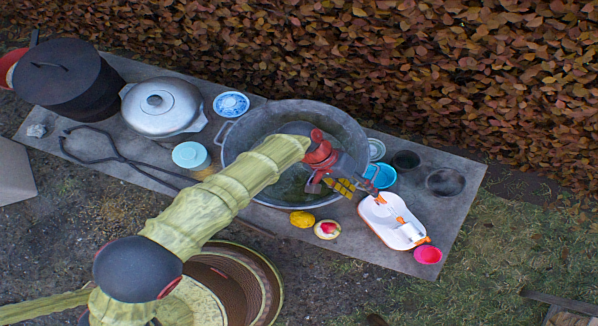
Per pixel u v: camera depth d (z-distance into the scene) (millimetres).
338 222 1311
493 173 1865
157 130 1264
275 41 1406
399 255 1278
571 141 1303
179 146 1298
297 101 1196
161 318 913
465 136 1646
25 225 1840
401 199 1249
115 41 2095
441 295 1725
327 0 1079
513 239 1783
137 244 510
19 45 2110
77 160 1364
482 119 1427
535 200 1827
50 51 1208
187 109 1275
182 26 2103
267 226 1311
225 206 573
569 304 1346
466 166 1351
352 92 1618
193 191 573
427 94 1406
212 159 1375
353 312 1715
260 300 1553
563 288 1716
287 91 1749
